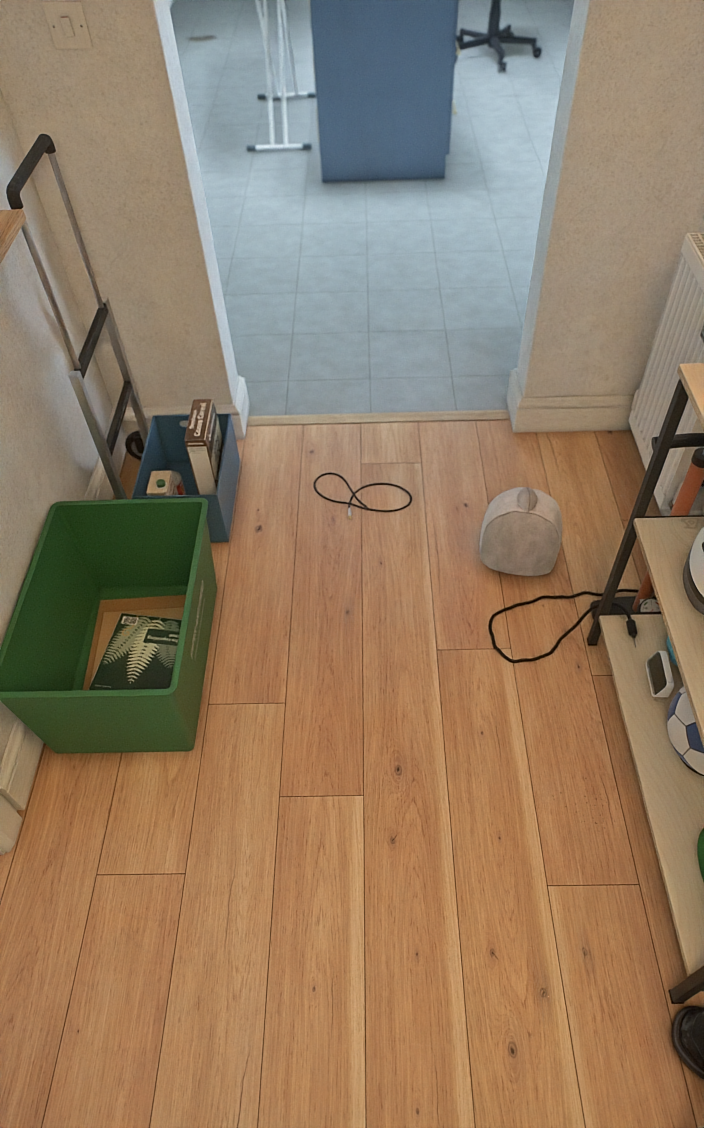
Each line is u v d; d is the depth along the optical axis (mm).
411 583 2191
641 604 1994
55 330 2073
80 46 1726
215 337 2320
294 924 1617
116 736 1798
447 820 1749
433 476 2467
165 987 1549
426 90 3527
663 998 1509
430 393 2739
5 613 1760
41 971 1576
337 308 3109
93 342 1958
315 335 2992
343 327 3021
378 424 2639
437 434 2596
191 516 2002
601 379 2442
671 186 1974
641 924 1595
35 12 1686
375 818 1757
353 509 2384
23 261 1889
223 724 1923
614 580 1822
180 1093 1436
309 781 1820
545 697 1943
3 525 1759
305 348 2938
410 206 3656
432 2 3270
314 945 1590
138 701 1650
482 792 1789
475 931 1597
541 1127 1387
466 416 2646
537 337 2322
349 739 1886
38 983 1562
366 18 3313
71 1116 1421
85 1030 1506
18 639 1743
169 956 1585
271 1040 1484
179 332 2306
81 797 1812
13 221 1506
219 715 1940
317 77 3485
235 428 2573
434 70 3465
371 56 3422
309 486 2455
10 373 1808
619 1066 1441
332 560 2255
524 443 2554
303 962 1570
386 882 1666
